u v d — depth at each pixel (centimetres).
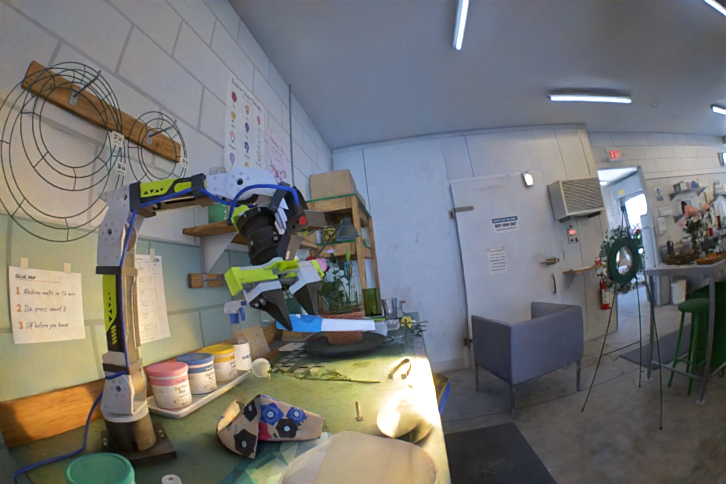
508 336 178.7
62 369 37.5
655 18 103.8
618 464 77.6
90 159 53.6
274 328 144.4
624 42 144.3
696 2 62.1
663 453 62.5
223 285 107.1
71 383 38.6
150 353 66.7
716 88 143.4
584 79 209.4
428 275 316.8
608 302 263.2
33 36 27.9
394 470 34.4
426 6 145.7
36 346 32.5
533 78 219.1
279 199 46.4
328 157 334.5
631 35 133.3
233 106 130.5
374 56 193.7
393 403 58.2
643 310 296.5
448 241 317.7
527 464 112.1
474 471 120.9
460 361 297.5
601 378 176.4
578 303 281.5
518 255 293.0
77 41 42.5
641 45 139.8
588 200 265.8
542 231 291.1
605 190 699.3
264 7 134.3
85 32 44.3
